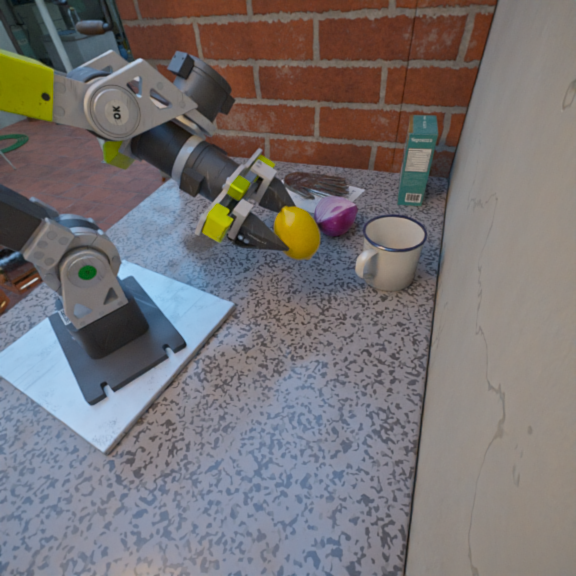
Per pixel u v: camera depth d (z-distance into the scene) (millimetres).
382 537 298
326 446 356
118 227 682
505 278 192
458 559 168
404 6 585
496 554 128
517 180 211
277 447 359
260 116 807
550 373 118
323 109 745
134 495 336
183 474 346
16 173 2996
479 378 199
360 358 428
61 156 3200
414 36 607
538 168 177
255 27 686
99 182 2753
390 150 753
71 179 2830
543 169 169
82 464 361
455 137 691
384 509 313
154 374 421
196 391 412
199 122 368
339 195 697
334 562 289
